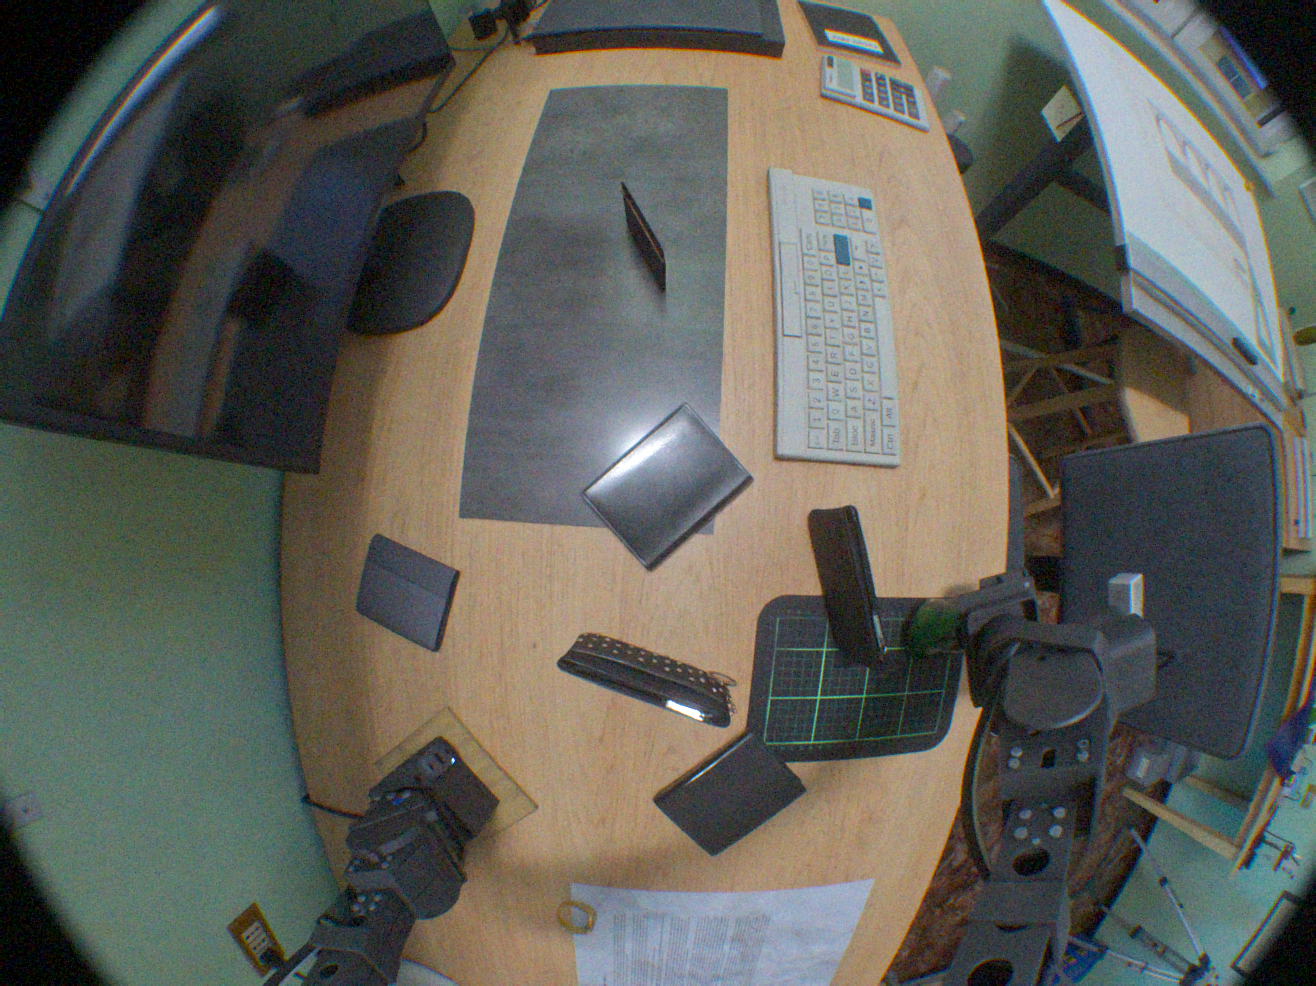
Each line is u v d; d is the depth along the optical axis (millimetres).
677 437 398
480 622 417
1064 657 179
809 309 407
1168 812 792
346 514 419
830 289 408
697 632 417
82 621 138
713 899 408
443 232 412
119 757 145
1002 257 1176
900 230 429
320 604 416
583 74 435
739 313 425
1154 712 342
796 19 442
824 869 409
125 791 136
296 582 417
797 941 405
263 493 413
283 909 296
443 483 420
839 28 429
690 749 414
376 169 290
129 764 156
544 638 416
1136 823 1122
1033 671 187
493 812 402
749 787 392
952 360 424
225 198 142
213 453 196
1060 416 1171
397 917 186
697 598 418
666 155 428
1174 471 349
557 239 425
